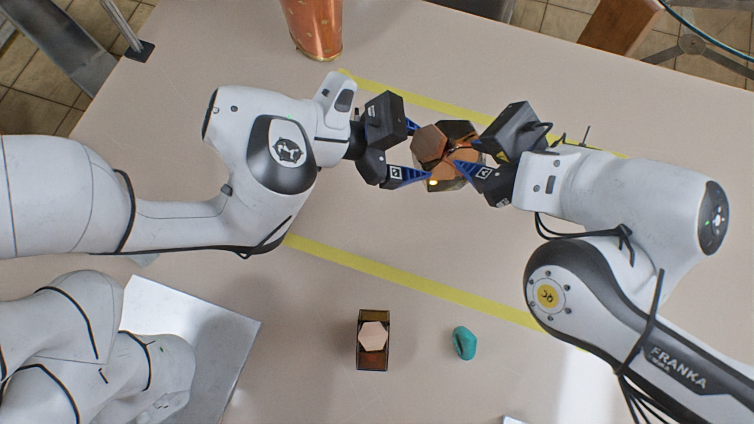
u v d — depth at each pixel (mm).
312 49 1260
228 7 1373
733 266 1105
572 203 537
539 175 531
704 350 398
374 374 1020
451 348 1039
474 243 1123
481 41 1331
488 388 1010
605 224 516
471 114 1248
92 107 1254
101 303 696
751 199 1164
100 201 446
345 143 649
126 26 1224
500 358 1032
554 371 1023
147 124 1236
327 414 992
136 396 866
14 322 585
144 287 1070
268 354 1035
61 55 1905
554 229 1136
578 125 1236
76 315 658
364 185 1176
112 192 464
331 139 638
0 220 393
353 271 1099
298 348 1039
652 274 492
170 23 1352
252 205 566
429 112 1250
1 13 2099
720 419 386
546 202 544
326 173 1187
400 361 1030
